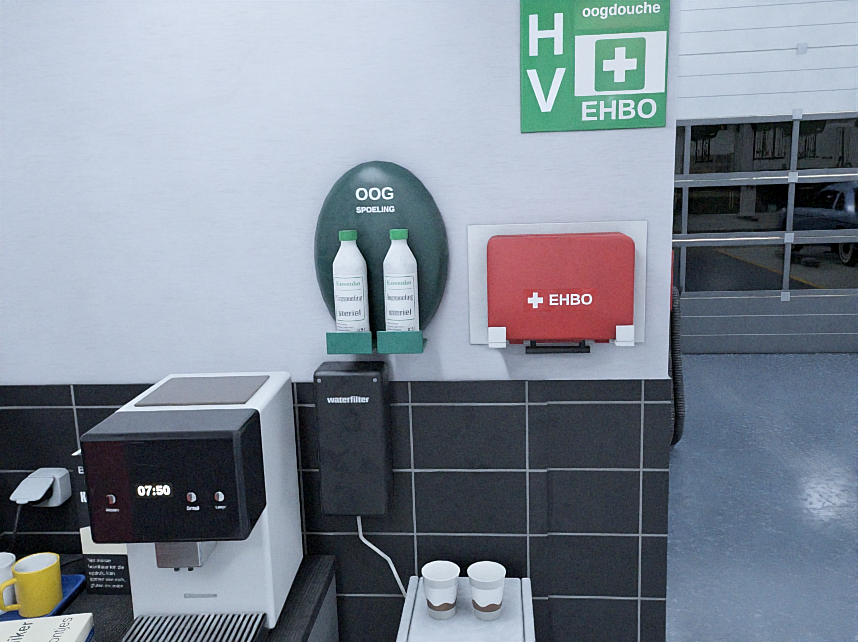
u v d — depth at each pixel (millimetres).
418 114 1527
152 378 1685
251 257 1613
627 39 1464
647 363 1588
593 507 1660
